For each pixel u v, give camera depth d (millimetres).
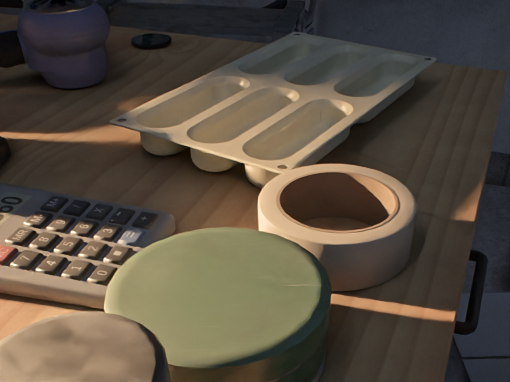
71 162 523
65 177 503
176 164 522
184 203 472
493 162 2221
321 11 2094
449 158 534
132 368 196
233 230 358
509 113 2096
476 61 2030
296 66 622
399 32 2053
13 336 207
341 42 684
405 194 411
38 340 206
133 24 1208
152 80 675
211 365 275
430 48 2052
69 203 439
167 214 436
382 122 592
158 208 466
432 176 508
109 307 304
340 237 370
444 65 719
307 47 702
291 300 309
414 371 336
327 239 368
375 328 363
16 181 497
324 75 666
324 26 2120
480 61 2026
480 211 2125
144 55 740
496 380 1496
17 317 368
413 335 358
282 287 317
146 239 411
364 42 2109
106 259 388
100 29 622
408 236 391
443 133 573
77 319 214
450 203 475
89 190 487
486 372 1516
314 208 450
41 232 410
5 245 397
